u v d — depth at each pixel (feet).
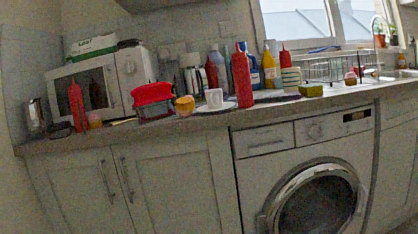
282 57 3.283
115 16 4.121
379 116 2.595
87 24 4.120
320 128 2.583
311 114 2.632
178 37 4.198
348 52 4.228
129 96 2.956
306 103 2.384
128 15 4.105
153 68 3.585
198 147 2.559
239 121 2.393
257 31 4.453
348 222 2.737
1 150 2.112
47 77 2.947
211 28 4.188
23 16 2.703
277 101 2.581
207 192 2.669
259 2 4.365
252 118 2.392
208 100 2.497
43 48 3.403
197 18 4.154
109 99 3.024
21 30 2.673
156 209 2.689
